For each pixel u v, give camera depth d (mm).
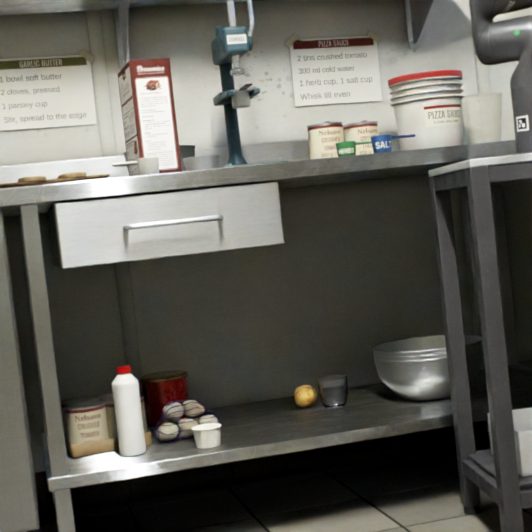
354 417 2693
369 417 2672
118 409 2505
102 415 2593
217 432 2519
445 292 2521
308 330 3182
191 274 3093
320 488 2960
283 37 3147
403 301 3254
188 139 3084
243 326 3134
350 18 3196
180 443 2603
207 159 2483
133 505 2999
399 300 3251
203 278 3102
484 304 2182
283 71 3149
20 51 2965
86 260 2370
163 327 3076
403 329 3256
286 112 3153
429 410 2678
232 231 2449
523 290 3351
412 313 3262
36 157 2981
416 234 3260
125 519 2857
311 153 2912
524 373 3149
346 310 3210
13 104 2958
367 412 2742
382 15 3220
